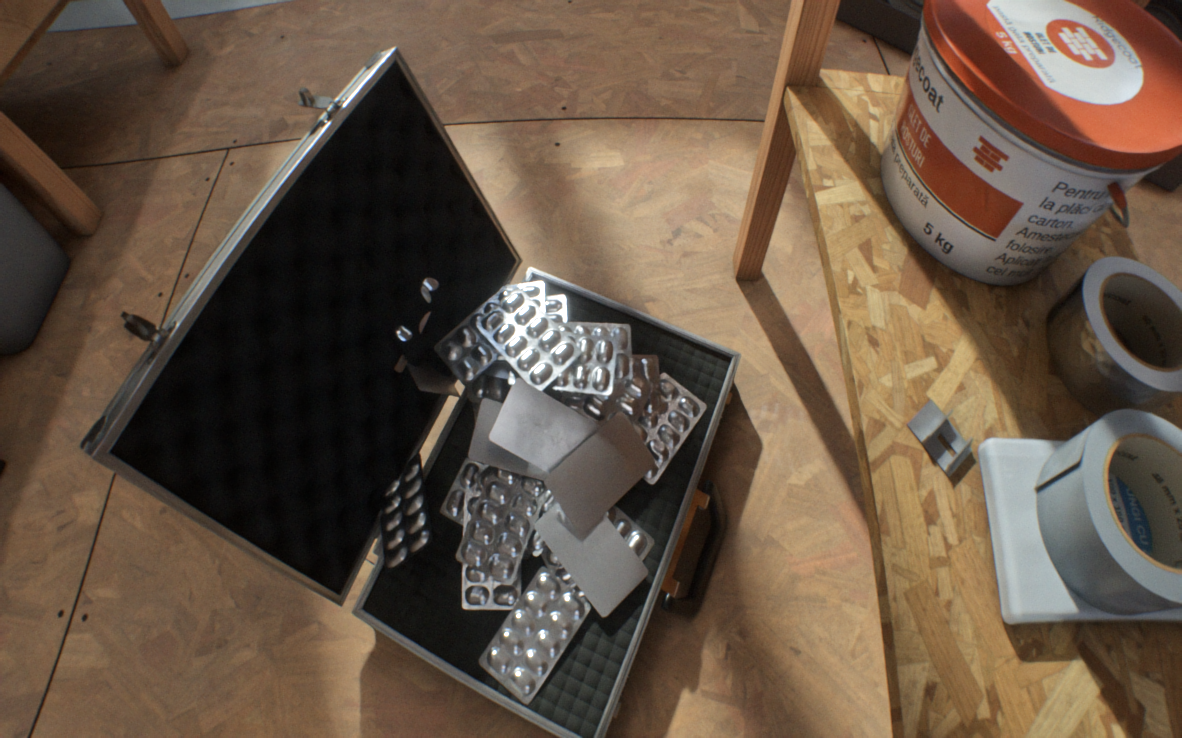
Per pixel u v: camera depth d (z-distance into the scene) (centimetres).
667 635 62.3
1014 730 30.9
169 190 91.8
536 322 63.8
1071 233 38.3
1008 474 35.8
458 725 58.3
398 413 62.9
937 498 37.4
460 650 56.5
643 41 104.2
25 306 76.9
